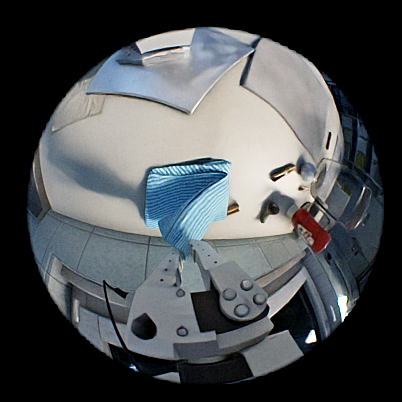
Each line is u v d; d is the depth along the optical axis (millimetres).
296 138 120
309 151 135
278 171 159
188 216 105
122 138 82
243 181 161
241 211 204
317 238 139
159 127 89
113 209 135
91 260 89
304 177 156
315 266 275
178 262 72
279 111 85
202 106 83
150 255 162
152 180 115
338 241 663
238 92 72
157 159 113
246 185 167
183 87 56
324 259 287
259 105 85
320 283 194
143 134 89
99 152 77
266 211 227
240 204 191
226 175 120
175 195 140
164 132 95
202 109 86
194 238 110
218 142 116
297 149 135
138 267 133
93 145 66
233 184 161
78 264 63
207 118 94
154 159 112
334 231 802
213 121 98
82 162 69
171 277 53
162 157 113
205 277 60
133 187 126
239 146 124
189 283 144
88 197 105
